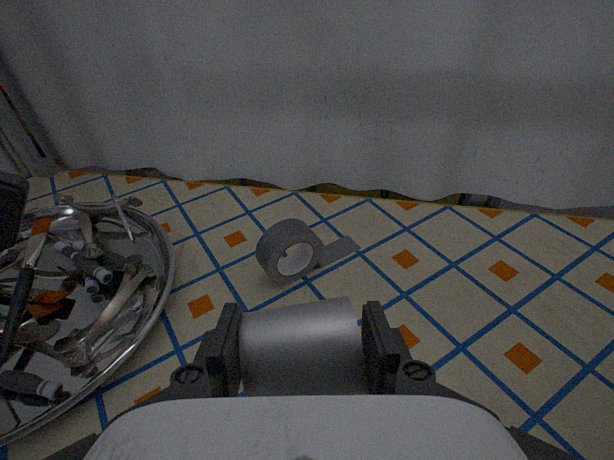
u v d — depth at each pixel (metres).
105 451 0.081
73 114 0.649
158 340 0.428
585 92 0.450
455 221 0.549
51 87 0.618
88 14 0.530
